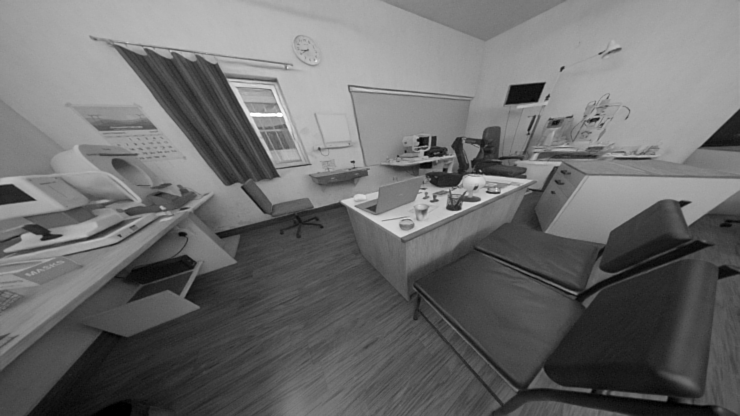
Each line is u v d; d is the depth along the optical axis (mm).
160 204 1219
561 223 1467
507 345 462
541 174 2594
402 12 1978
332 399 667
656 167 1203
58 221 756
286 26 1544
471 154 3842
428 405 631
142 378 784
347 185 2681
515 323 513
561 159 2338
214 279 1381
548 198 1767
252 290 1236
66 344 799
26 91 1080
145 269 1167
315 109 1968
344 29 1771
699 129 1780
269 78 1673
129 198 1182
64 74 1119
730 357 686
